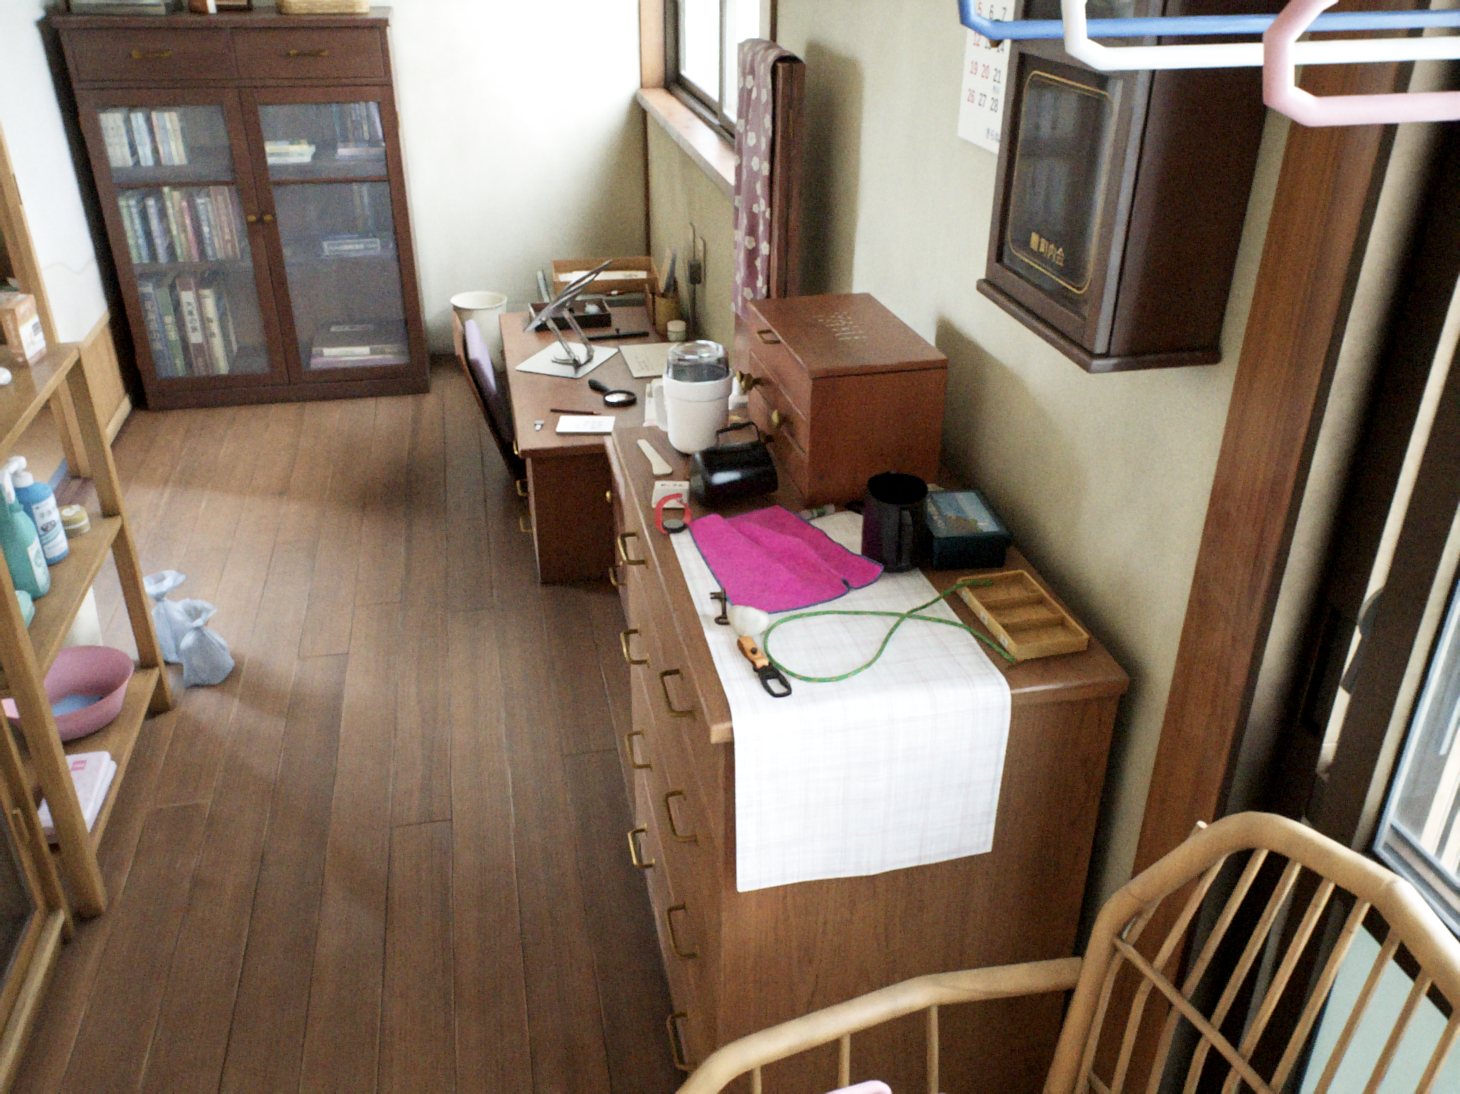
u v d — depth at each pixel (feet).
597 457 10.402
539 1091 6.283
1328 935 3.692
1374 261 3.232
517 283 15.917
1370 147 3.166
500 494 12.430
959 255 5.971
